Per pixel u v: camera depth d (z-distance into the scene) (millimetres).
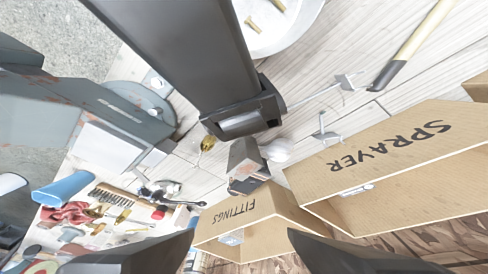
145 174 392
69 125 180
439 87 220
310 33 198
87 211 445
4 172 1713
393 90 228
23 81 149
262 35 194
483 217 219
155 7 54
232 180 305
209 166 355
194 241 372
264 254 375
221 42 68
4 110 137
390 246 259
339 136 244
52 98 153
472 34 185
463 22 179
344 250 67
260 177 265
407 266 53
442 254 219
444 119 192
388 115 250
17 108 141
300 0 172
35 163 1568
